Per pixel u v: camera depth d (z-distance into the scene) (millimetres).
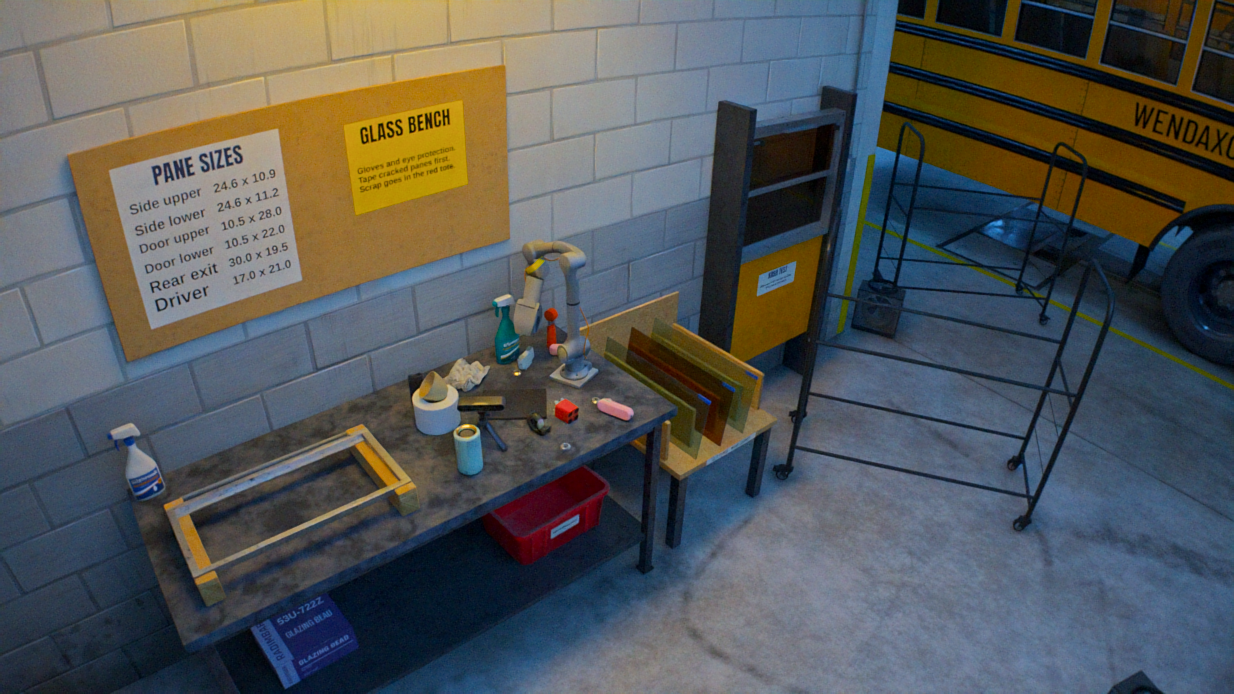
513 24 2447
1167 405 4368
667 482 3666
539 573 2861
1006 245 6451
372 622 2603
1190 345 4937
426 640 2557
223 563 1858
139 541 2293
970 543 3347
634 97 2947
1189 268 4783
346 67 2136
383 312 2617
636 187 3172
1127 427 4153
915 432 4066
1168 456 3916
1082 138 5091
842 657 2815
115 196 1815
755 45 3263
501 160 2646
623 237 3252
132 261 1922
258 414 2437
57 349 1877
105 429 2071
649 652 2824
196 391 2247
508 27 2440
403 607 2674
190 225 2001
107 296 1909
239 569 1963
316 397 2571
